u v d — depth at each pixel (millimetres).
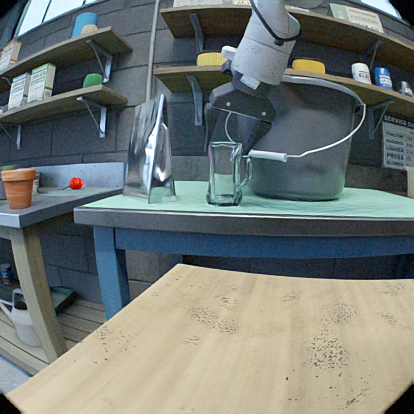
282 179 490
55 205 607
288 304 151
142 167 451
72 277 1221
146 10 947
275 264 1064
